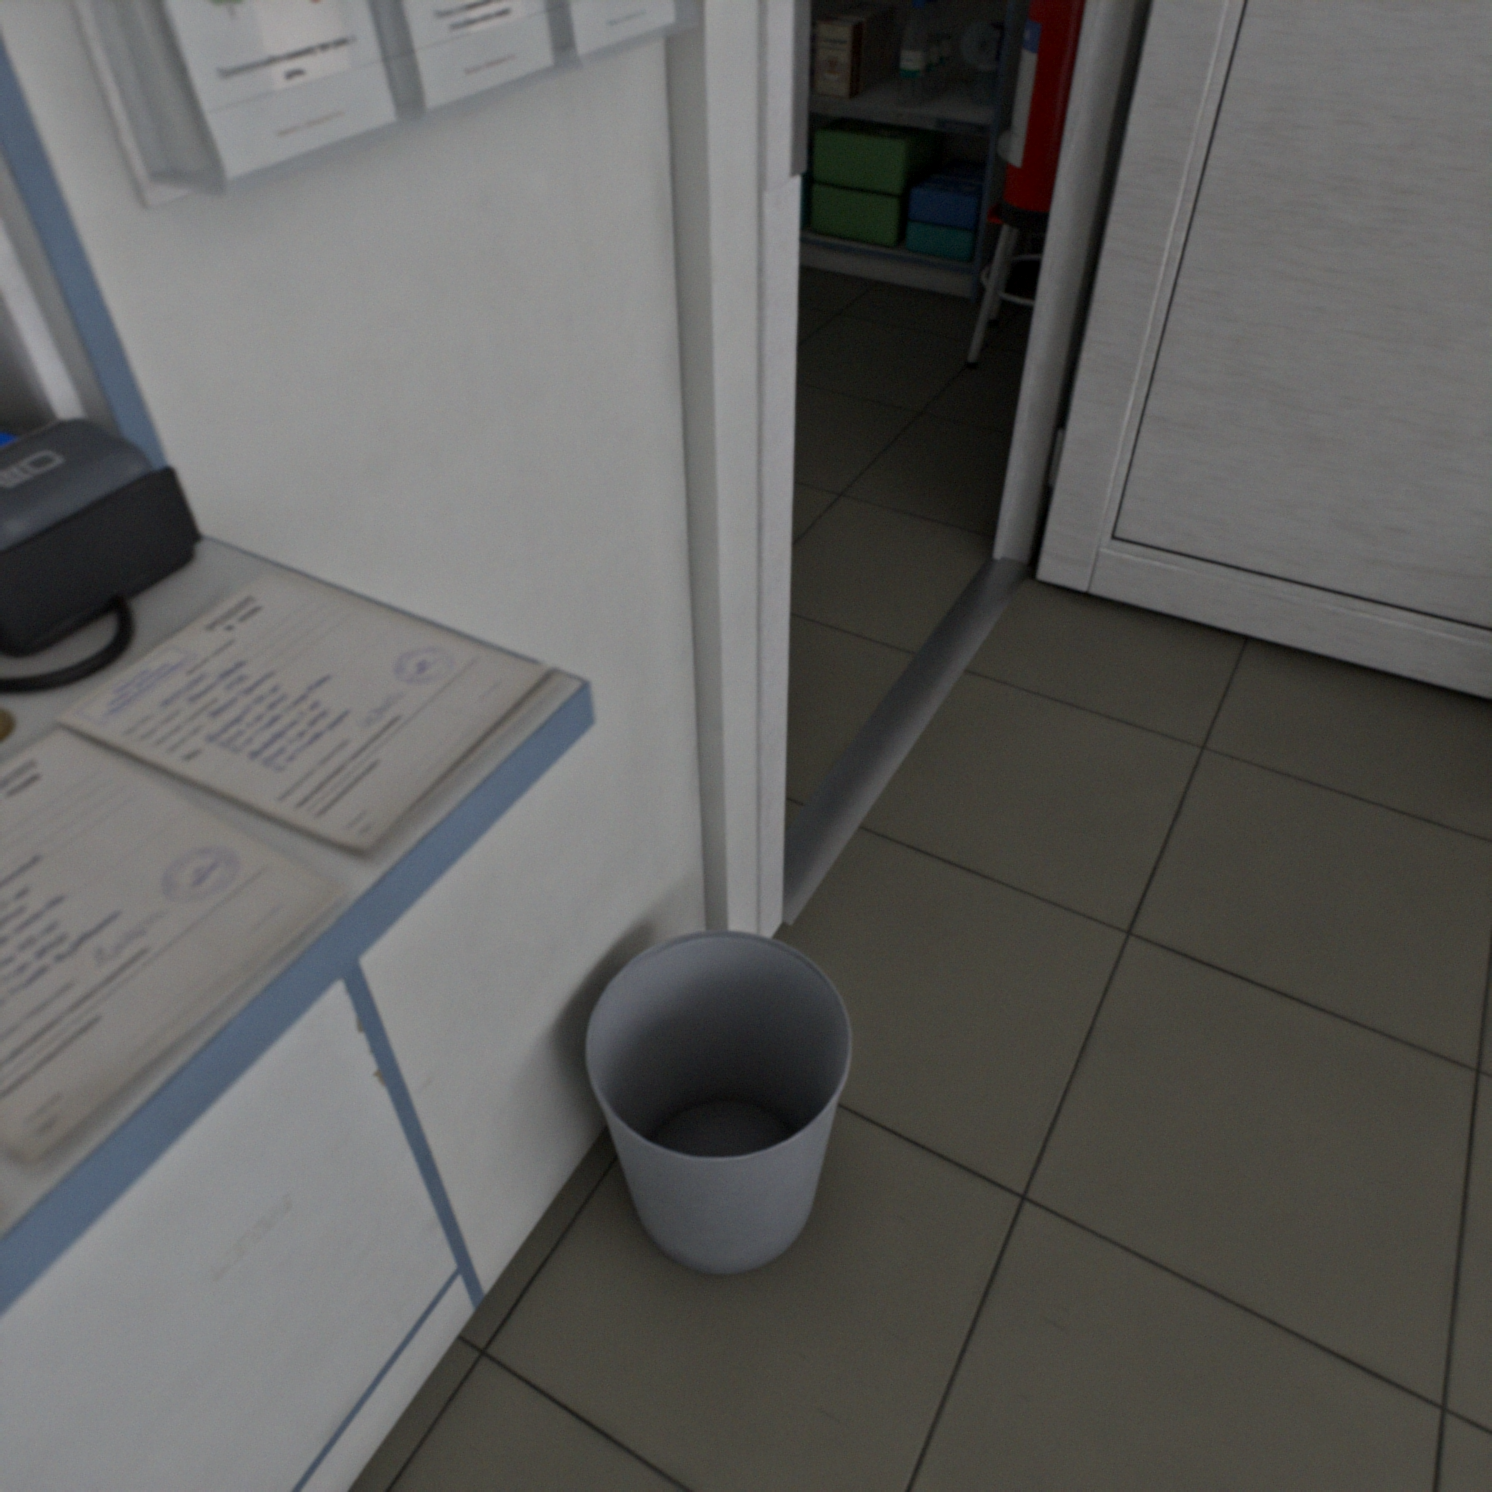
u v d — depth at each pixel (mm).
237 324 535
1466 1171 1238
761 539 1045
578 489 821
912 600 2016
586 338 771
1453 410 1587
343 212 566
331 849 376
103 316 479
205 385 531
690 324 862
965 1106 1295
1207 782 1676
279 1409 880
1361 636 1822
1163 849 1580
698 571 1011
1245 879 1540
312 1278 859
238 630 460
